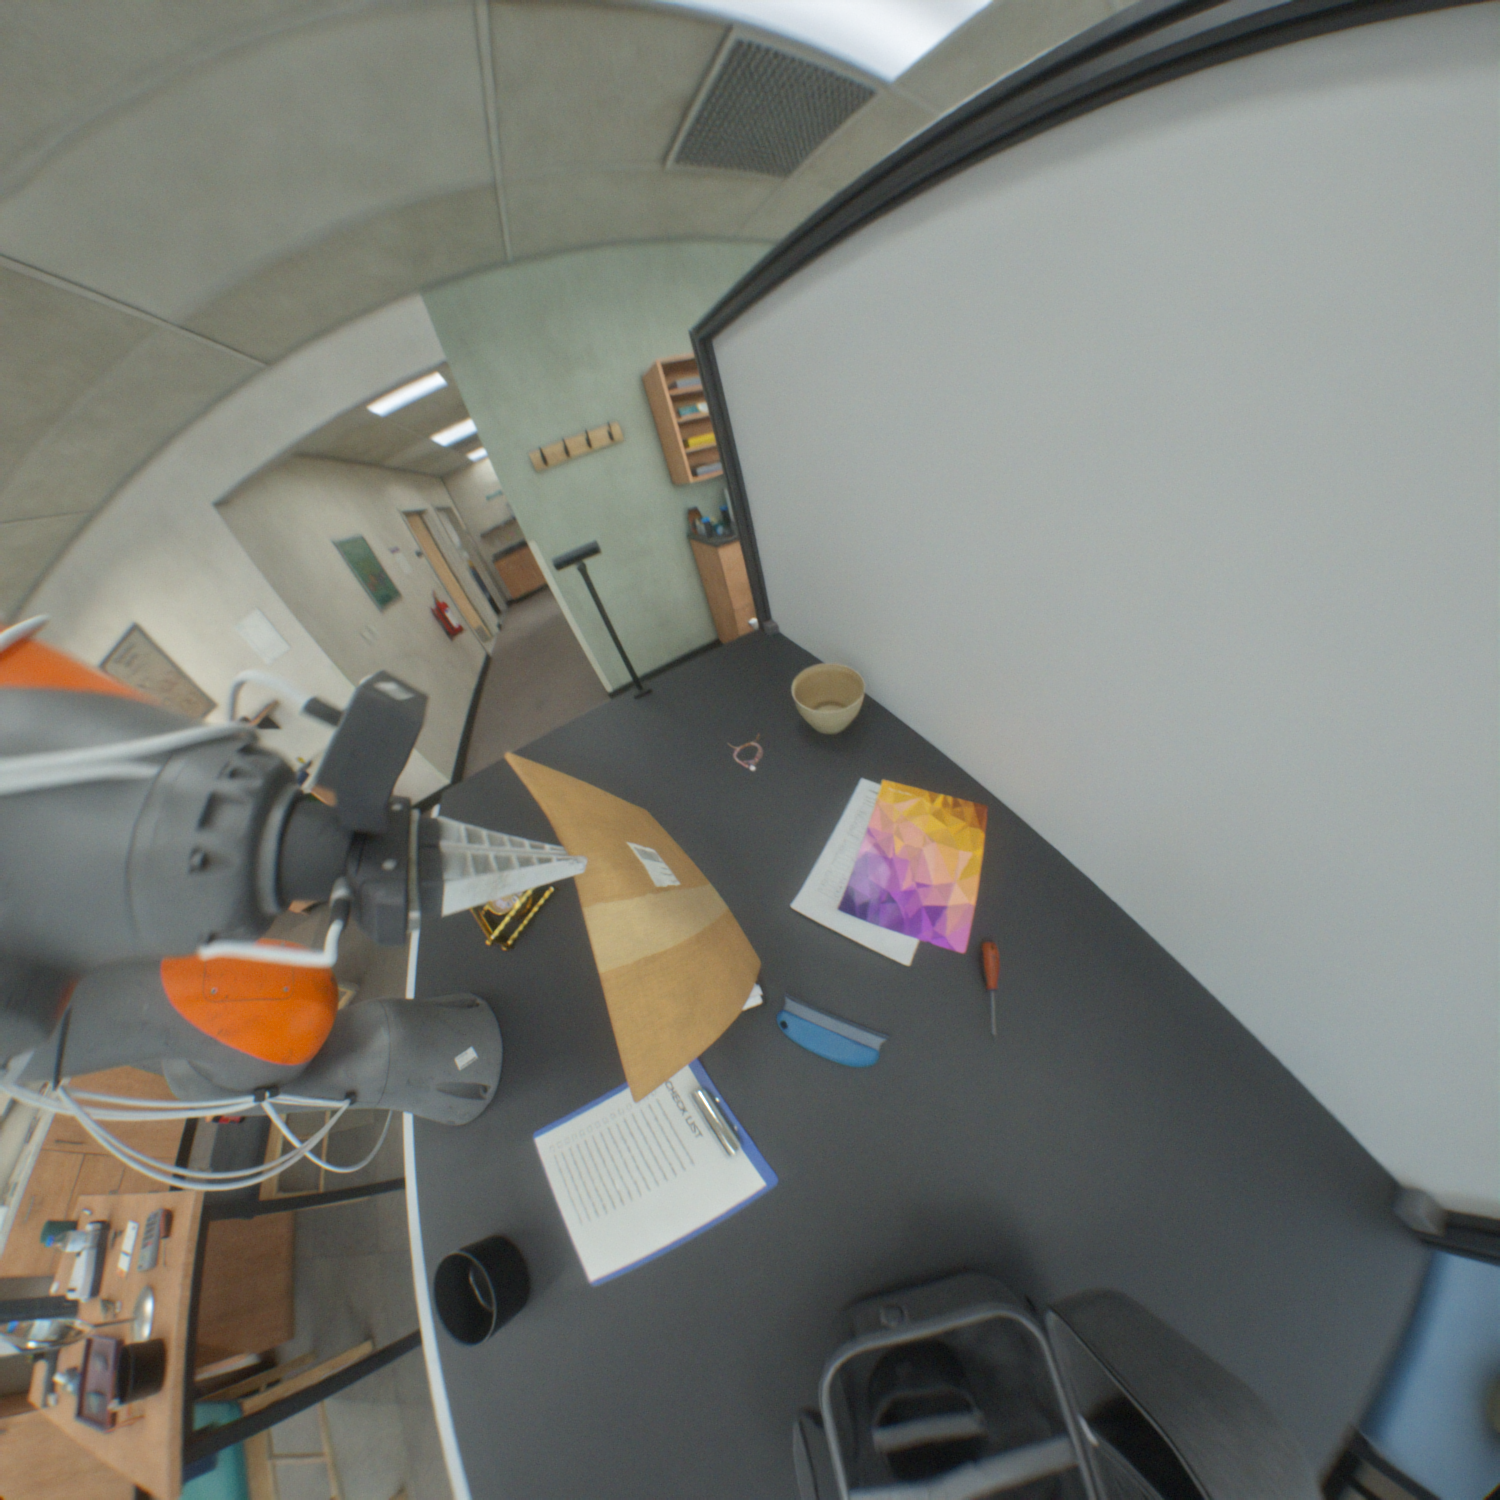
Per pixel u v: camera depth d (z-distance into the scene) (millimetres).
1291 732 125
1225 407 95
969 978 369
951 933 424
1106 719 317
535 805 801
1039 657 381
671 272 1067
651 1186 235
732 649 1125
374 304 583
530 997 454
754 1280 142
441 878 125
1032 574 339
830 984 418
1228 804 190
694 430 1637
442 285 690
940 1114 253
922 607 546
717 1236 186
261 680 72
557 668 3035
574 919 563
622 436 1491
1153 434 153
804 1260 155
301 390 612
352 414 833
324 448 1264
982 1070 276
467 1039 349
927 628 559
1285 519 92
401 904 95
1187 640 201
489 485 4366
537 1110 312
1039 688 399
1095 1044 242
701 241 1003
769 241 1089
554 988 466
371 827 112
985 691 498
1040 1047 269
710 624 2440
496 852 171
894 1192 198
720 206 776
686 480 1593
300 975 181
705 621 2407
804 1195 215
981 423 291
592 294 1004
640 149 421
